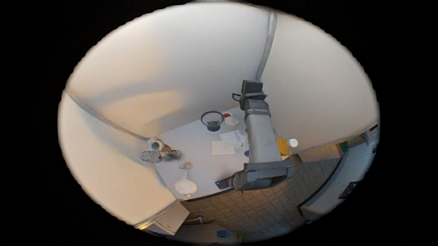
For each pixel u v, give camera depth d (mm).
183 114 546
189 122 663
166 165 501
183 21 70
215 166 511
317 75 185
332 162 1037
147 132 531
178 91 372
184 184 378
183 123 639
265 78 441
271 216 574
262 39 208
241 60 324
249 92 283
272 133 181
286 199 803
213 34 161
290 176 110
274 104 508
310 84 241
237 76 423
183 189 359
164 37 117
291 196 823
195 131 638
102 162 142
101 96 164
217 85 438
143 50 130
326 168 999
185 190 356
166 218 311
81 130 93
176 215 472
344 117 153
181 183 380
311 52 123
